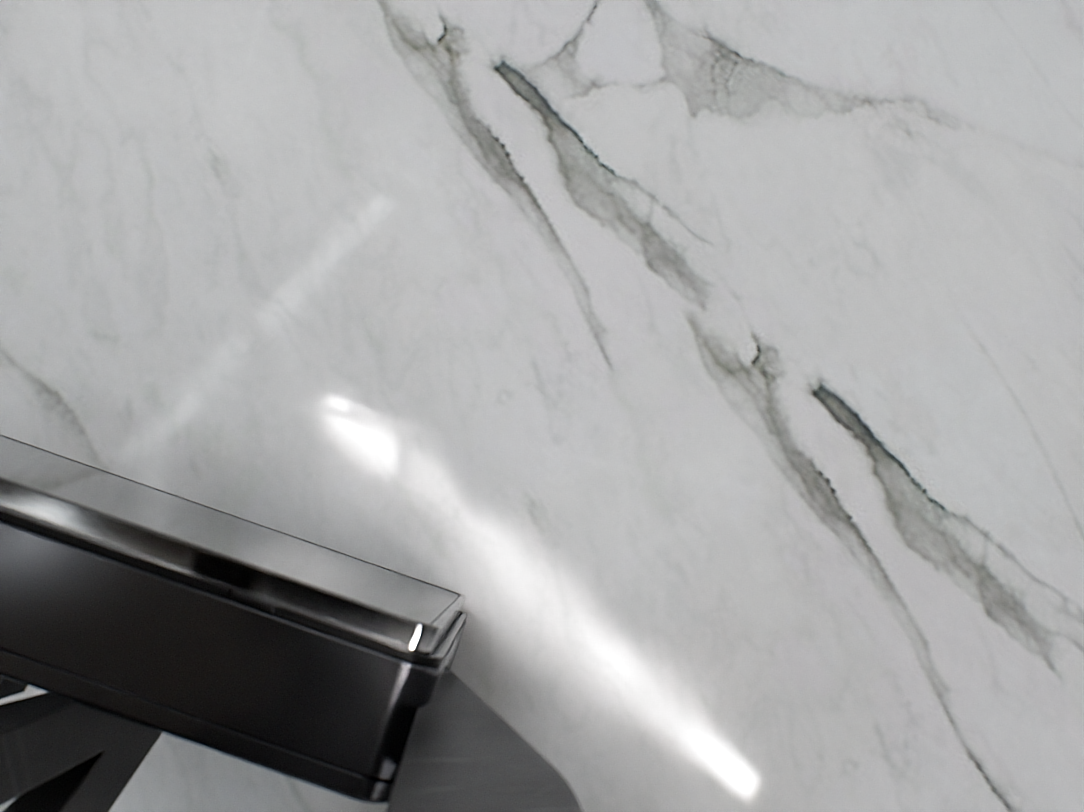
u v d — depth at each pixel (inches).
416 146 8.62
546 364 8.28
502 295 8.38
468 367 8.23
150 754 7.42
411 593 6.02
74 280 8.16
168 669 4.20
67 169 8.36
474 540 7.92
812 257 8.64
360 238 8.40
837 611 7.99
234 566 4.40
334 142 8.58
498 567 7.89
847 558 8.09
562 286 8.43
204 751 7.45
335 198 8.47
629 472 8.13
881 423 8.36
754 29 9.09
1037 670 8.00
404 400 8.13
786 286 8.57
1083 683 8.00
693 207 8.67
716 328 8.44
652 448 8.18
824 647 7.93
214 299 8.21
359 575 6.02
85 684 4.17
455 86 8.77
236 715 4.18
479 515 7.97
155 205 8.35
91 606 4.24
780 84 8.98
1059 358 8.59
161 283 8.21
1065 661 8.03
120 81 8.57
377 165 8.56
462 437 8.10
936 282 8.67
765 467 8.21
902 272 8.67
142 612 4.25
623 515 8.05
